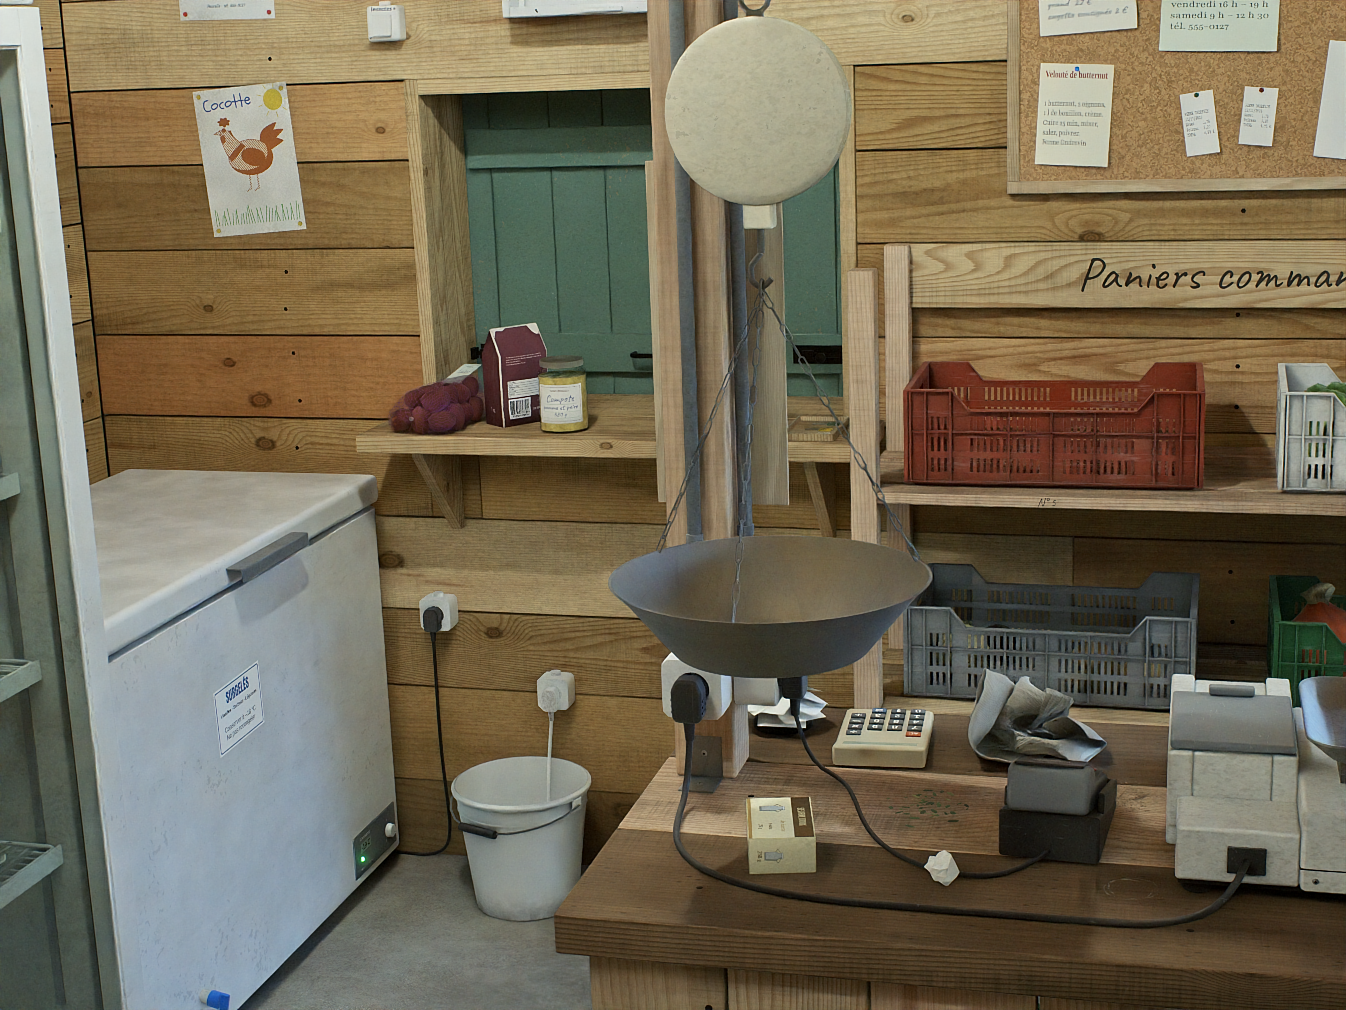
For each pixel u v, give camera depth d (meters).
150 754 3.157
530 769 4.061
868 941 1.773
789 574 2.010
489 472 3.987
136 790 3.117
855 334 3.271
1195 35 3.418
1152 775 2.136
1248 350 3.542
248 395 4.090
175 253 4.059
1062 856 1.917
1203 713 1.952
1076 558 3.712
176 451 4.168
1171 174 3.488
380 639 4.043
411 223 3.906
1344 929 1.758
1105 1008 1.753
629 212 4.030
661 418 2.167
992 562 3.758
